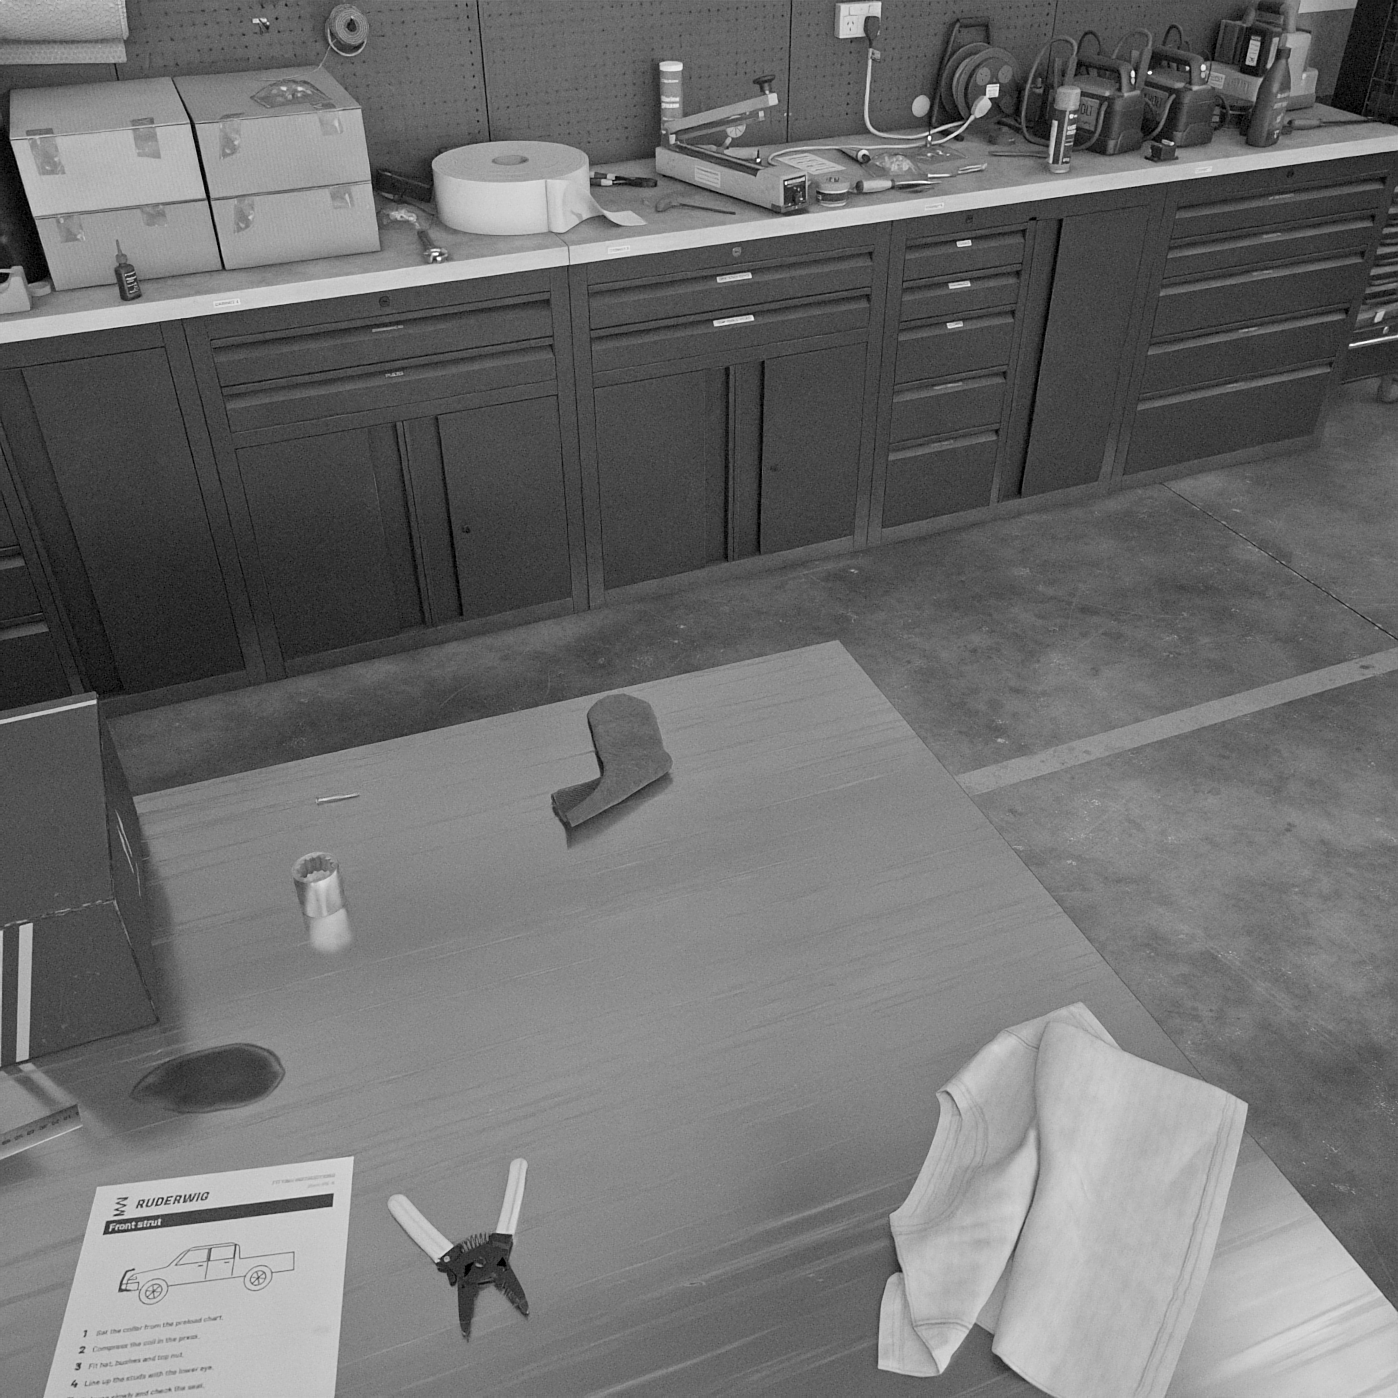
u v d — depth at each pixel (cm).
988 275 336.2
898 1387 98.4
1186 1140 115.1
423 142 318.3
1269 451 409.3
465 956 132.6
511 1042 124.0
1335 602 344.4
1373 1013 235.7
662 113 327.8
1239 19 387.8
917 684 315.7
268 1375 99.2
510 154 302.9
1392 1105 220.1
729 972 130.8
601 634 333.2
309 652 316.6
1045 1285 103.3
